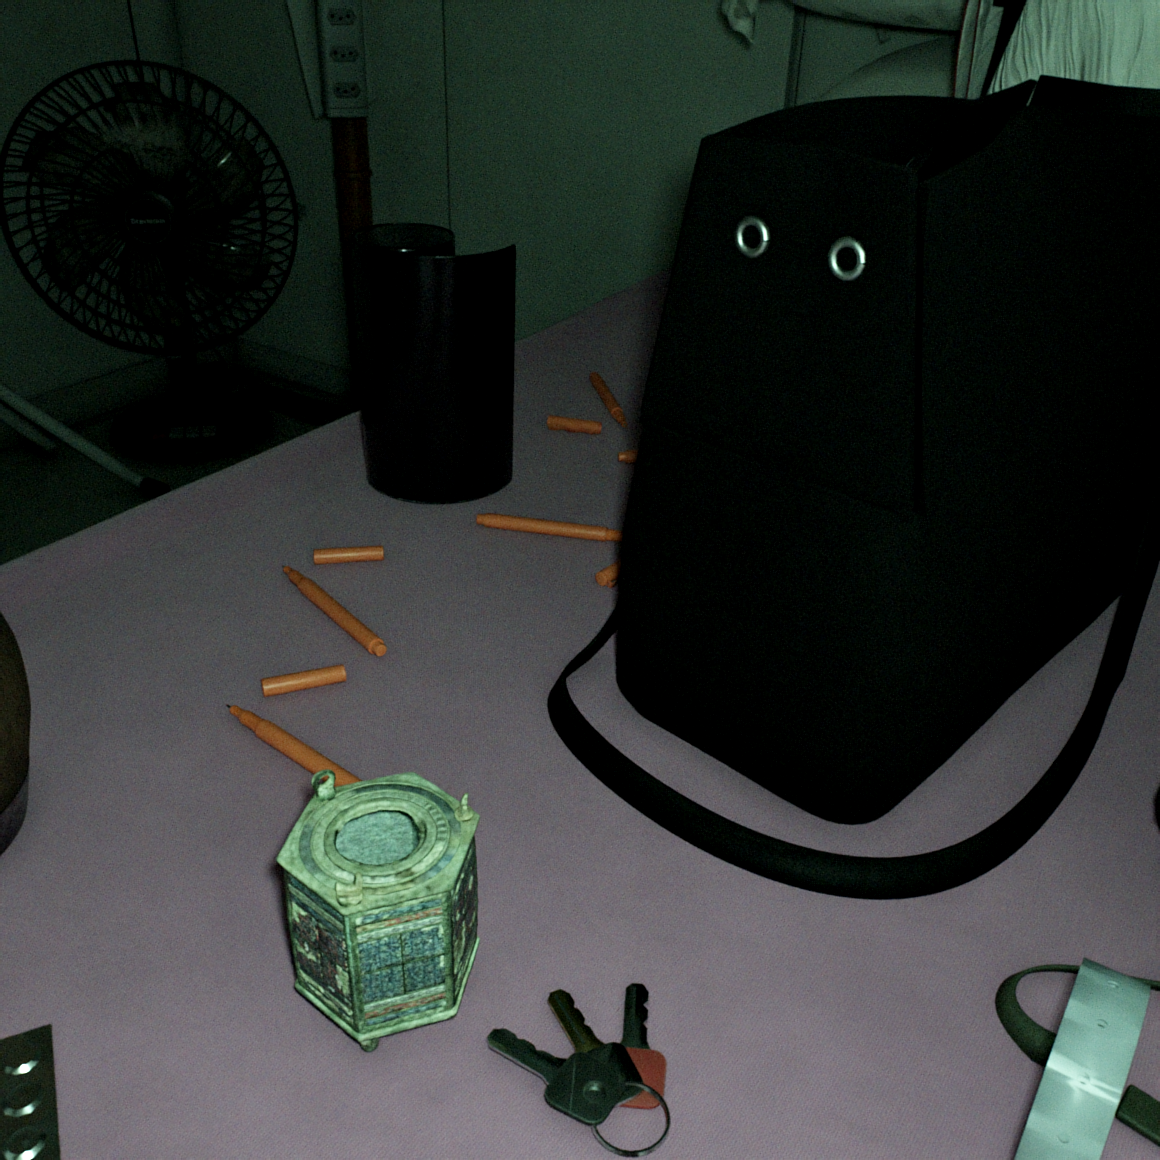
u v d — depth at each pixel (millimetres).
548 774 535
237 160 1817
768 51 1504
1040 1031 410
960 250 410
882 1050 410
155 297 1834
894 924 461
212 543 715
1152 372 576
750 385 464
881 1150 377
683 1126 383
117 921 452
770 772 511
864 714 469
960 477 445
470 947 419
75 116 1702
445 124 1827
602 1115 378
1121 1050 321
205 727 558
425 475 757
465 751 547
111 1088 390
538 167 1766
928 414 418
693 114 1595
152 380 2226
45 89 1719
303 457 817
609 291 1787
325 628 636
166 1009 417
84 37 1921
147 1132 376
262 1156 370
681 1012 422
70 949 440
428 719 568
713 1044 410
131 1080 392
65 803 509
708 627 512
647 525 517
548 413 911
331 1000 397
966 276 416
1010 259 433
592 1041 405
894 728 475
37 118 1894
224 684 588
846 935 456
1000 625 521
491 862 485
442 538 729
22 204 1915
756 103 1540
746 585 487
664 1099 391
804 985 434
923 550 438
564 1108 379
